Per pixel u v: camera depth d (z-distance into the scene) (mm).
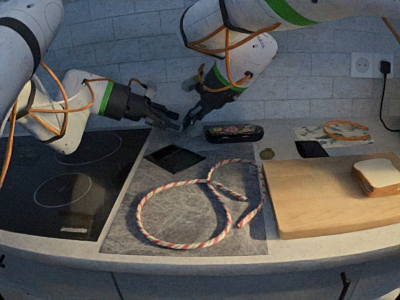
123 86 863
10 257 618
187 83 834
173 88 1011
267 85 983
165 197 685
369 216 526
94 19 927
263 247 525
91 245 559
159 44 953
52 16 372
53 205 671
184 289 590
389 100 962
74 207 662
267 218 596
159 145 918
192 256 522
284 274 554
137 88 1019
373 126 921
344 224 520
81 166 830
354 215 536
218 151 856
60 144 759
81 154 896
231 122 1032
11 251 553
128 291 610
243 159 789
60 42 965
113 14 918
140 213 639
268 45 682
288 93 989
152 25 928
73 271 601
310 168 700
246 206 633
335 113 1003
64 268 600
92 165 831
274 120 1020
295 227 532
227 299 596
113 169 803
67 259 534
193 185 719
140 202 659
